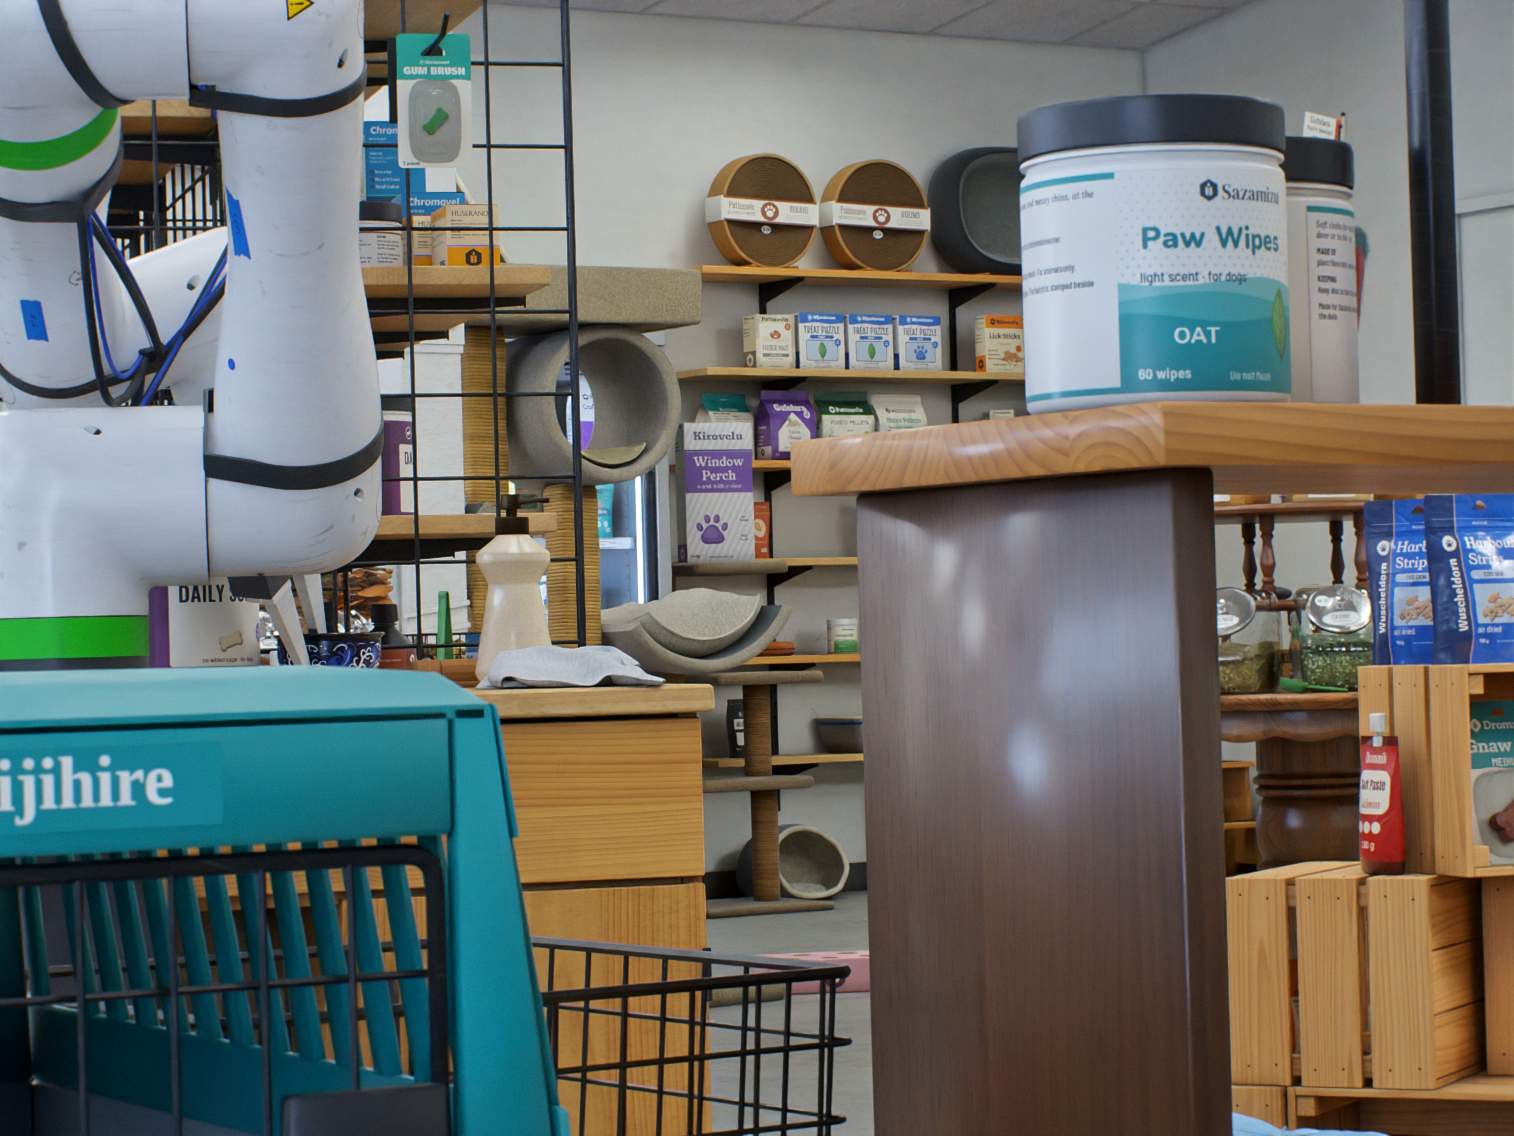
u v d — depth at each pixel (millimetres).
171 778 1045
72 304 2934
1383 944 5181
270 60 2686
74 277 2910
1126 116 1537
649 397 9905
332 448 2871
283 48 2681
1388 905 5178
